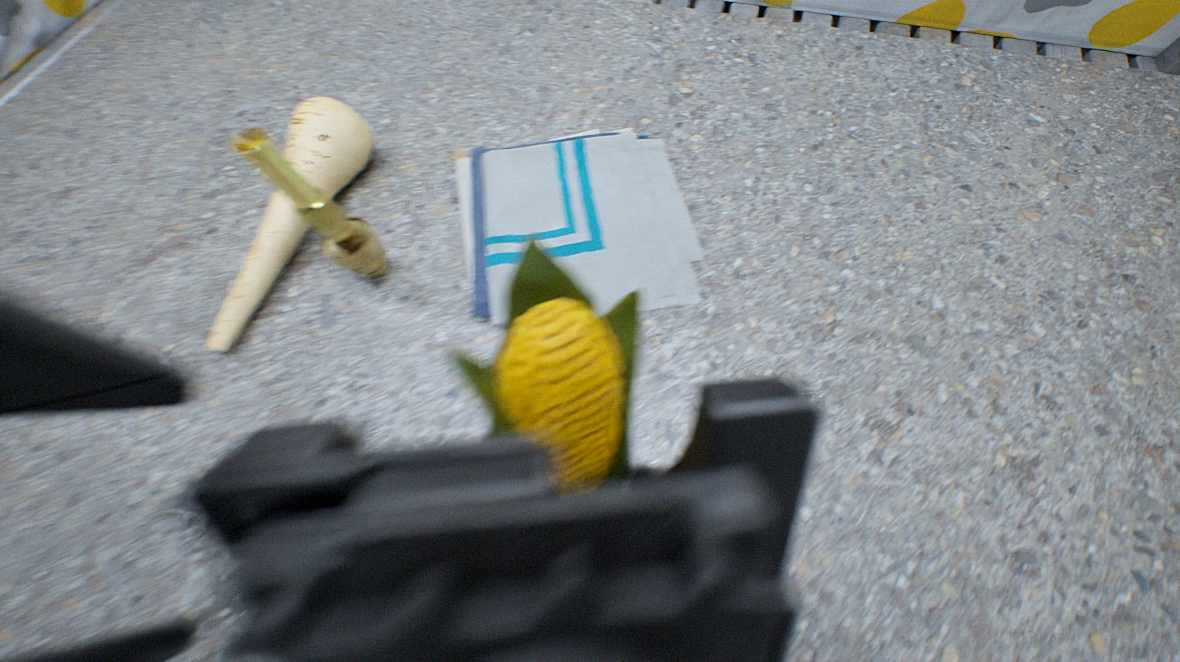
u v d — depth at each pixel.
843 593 0.229
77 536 0.267
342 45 0.456
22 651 0.243
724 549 0.060
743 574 0.060
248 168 0.389
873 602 0.226
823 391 0.273
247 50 0.464
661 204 0.334
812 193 0.336
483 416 0.281
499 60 0.428
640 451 0.265
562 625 0.057
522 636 0.057
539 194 0.338
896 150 0.348
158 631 0.063
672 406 0.275
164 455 0.284
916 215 0.322
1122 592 0.220
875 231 0.318
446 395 0.289
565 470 0.131
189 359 0.313
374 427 0.283
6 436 0.298
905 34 0.409
